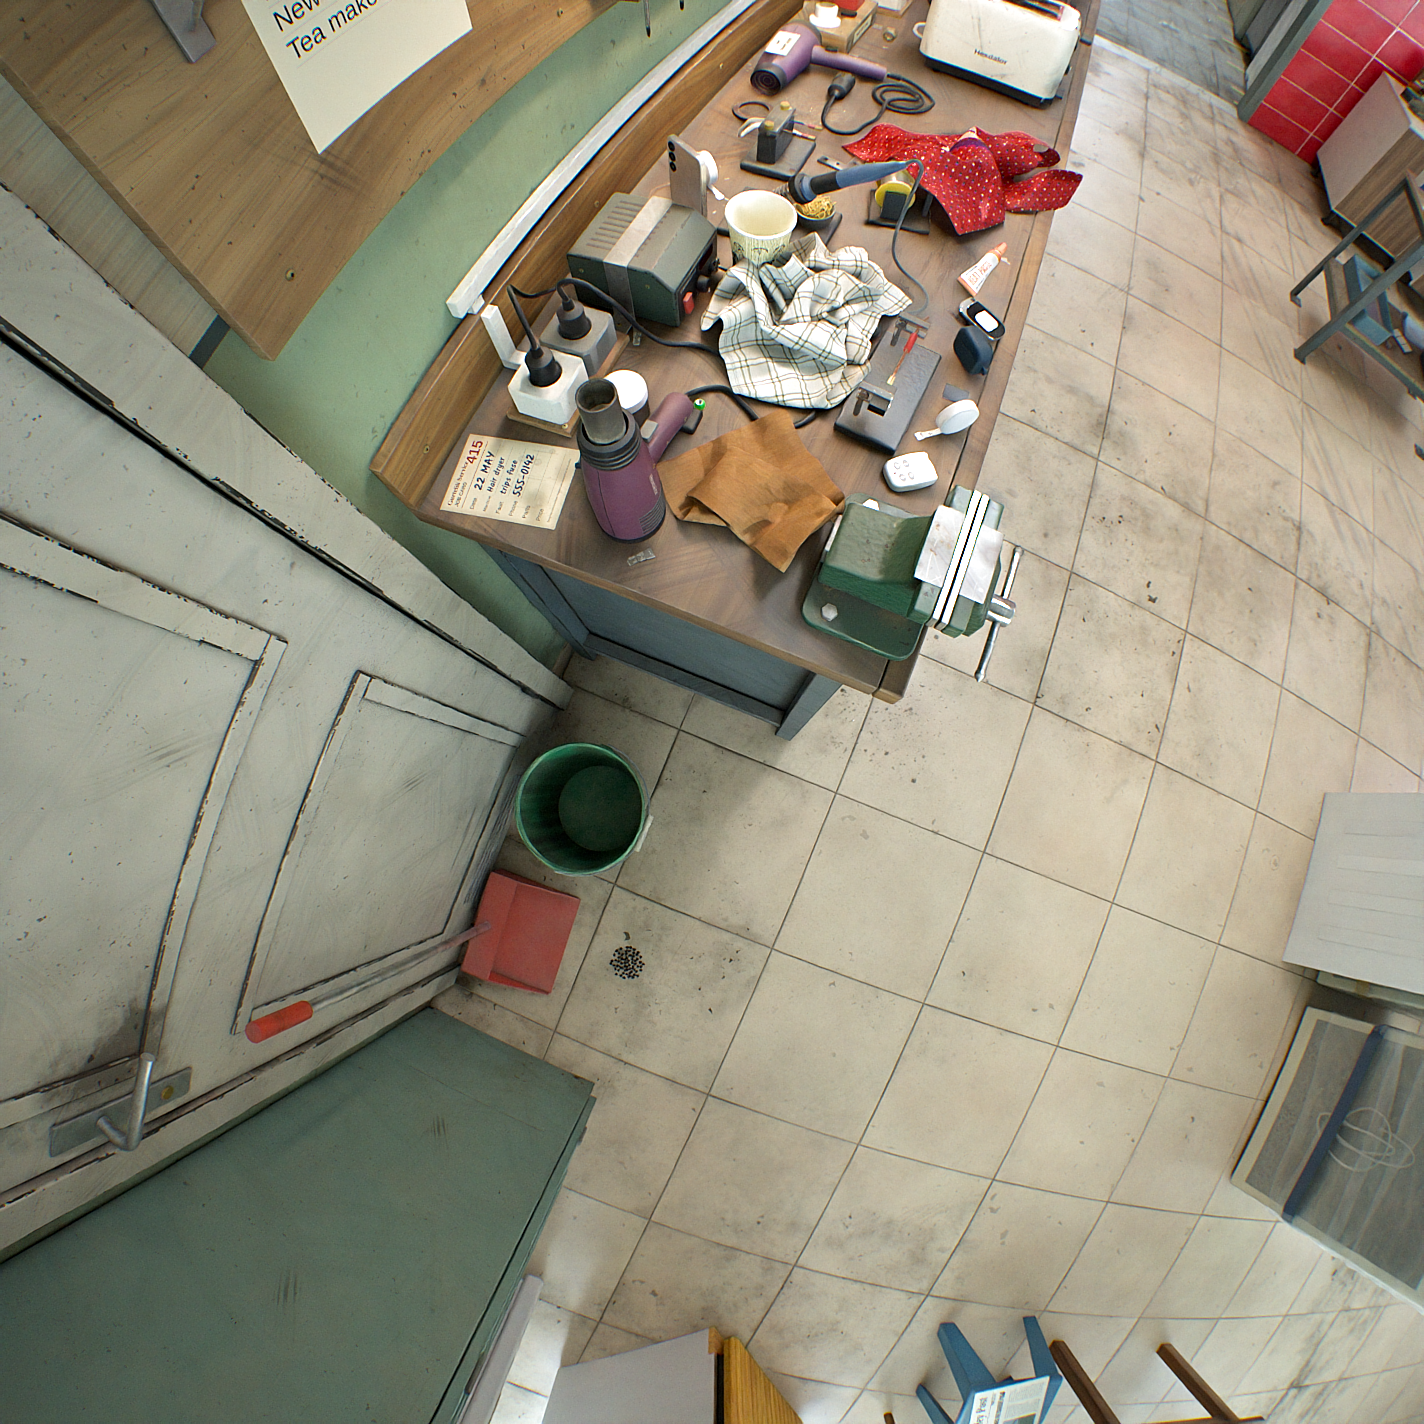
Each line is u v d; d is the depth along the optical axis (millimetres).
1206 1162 1422
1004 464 1682
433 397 632
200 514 400
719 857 1525
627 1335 1336
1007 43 736
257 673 529
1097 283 1801
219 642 466
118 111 174
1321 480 1730
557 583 1106
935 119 827
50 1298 280
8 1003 302
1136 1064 1467
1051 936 1513
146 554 363
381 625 715
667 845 1526
